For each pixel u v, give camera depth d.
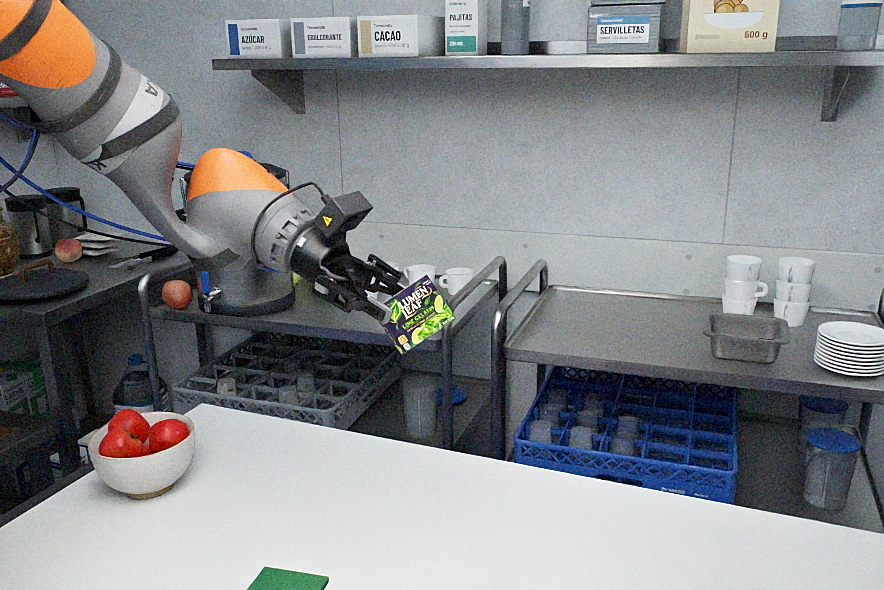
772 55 1.690
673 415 2.093
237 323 1.985
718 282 2.144
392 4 2.241
